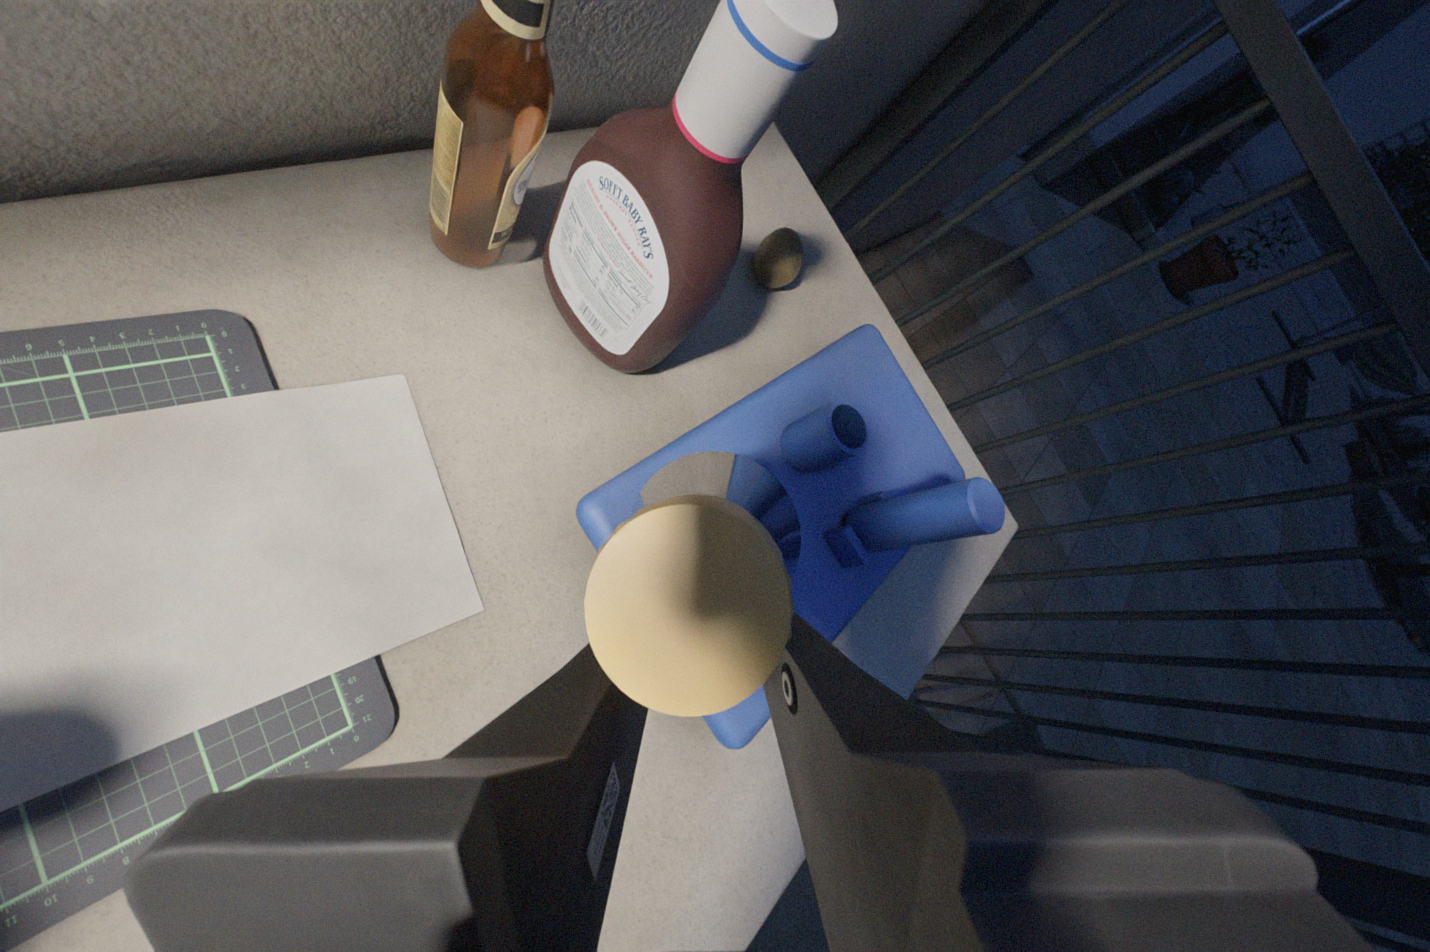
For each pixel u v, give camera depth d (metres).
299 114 0.292
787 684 0.090
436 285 0.330
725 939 0.307
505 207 0.294
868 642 0.424
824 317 0.512
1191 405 3.559
